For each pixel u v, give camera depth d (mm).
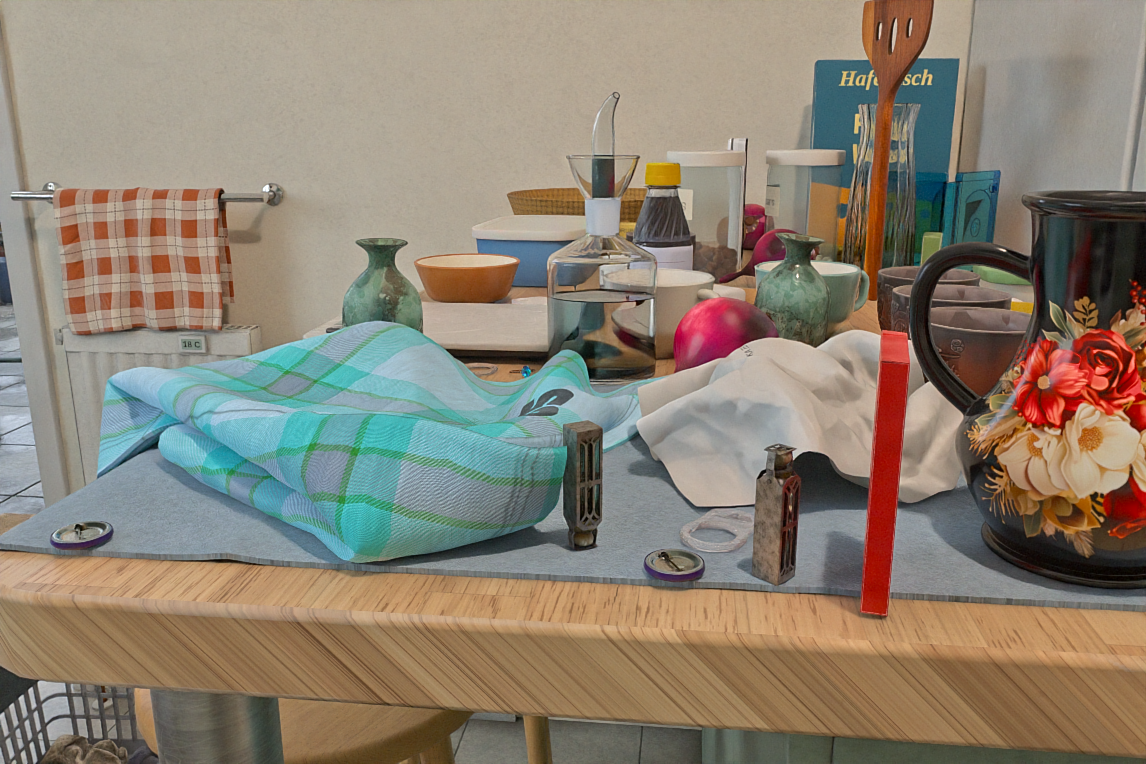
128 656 378
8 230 1670
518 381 656
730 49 1466
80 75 1597
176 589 382
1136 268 349
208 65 1567
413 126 1553
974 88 1378
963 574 387
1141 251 346
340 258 1625
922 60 1304
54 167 1644
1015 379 387
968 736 344
